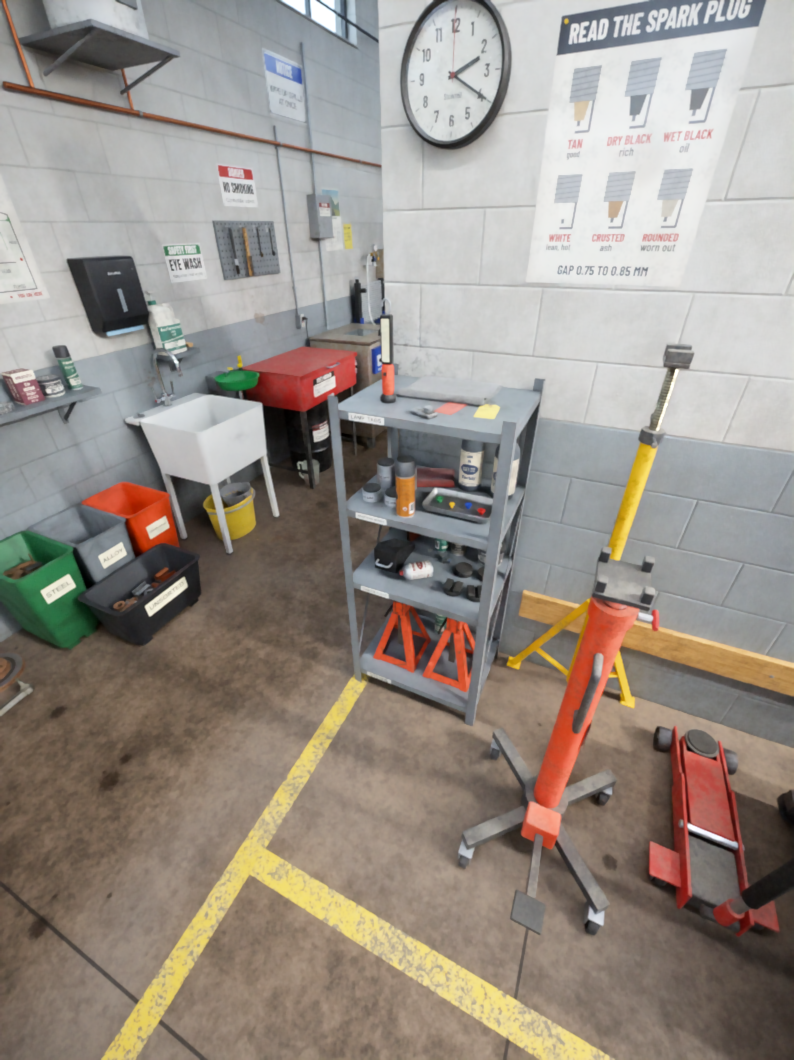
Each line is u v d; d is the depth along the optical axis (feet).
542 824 4.571
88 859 5.045
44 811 5.470
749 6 3.124
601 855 5.014
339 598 8.555
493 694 6.757
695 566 5.308
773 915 4.344
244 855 5.056
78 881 4.875
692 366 4.322
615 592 3.079
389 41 4.041
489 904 4.664
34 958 4.362
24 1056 3.843
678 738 6.142
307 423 11.200
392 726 6.344
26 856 5.077
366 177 14.271
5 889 4.824
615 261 4.158
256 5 9.386
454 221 4.545
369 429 13.905
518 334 4.832
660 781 5.672
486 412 4.417
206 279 9.806
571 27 3.528
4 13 6.025
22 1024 3.999
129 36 6.100
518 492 5.483
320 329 13.912
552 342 4.731
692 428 4.589
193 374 10.063
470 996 4.107
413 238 4.787
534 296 4.585
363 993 4.134
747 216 3.650
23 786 5.720
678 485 4.927
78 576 7.280
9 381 6.716
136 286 8.030
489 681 6.951
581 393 4.867
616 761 5.890
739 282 3.874
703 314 4.087
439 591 5.666
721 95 3.381
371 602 8.452
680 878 4.601
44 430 7.609
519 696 6.722
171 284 9.091
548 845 4.645
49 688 6.947
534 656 7.155
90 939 4.474
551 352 4.785
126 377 8.687
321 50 11.314
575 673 3.736
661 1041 3.868
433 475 5.849
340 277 14.235
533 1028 3.938
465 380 5.251
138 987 4.185
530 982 4.180
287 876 4.887
